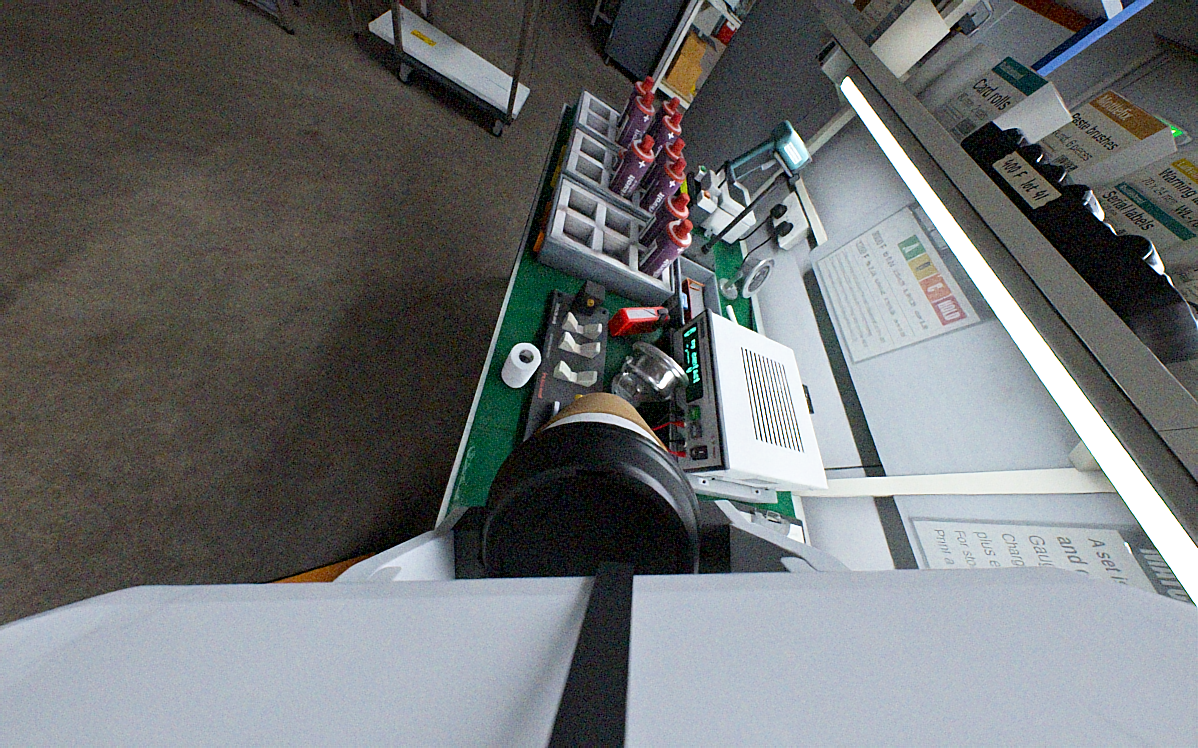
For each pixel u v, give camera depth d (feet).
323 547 2.795
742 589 0.165
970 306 1.621
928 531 1.530
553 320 1.750
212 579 2.443
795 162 2.029
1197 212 1.434
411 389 3.645
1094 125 1.753
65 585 2.146
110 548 2.287
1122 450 0.788
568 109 2.846
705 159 5.095
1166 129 1.556
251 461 2.802
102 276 2.833
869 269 2.129
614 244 2.101
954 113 1.524
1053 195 1.026
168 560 2.383
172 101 3.693
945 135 1.296
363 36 5.589
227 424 2.825
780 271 3.026
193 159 3.551
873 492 1.760
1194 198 1.444
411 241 4.408
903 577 0.173
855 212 2.503
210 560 2.476
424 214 4.687
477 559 0.287
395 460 3.300
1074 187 1.024
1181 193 1.473
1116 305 0.873
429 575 0.264
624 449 0.250
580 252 1.818
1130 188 1.603
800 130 3.321
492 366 1.515
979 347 1.552
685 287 2.453
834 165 2.810
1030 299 0.995
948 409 1.590
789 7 4.153
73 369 2.541
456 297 4.384
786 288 2.905
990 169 1.186
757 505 1.962
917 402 1.707
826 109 3.079
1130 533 1.089
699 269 2.513
